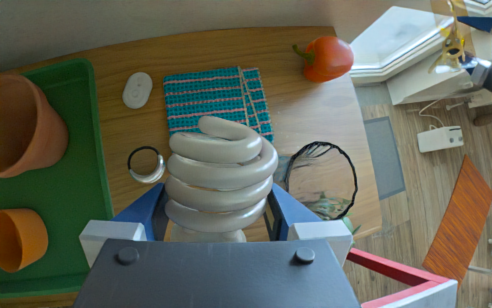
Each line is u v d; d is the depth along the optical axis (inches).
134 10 12.57
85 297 2.07
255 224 15.16
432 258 53.40
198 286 2.36
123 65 15.07
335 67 14.68
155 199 4.67
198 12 14.17
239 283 2.42
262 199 4.64
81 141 13.99
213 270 2.57
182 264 2.63
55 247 12.92
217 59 16.11
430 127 57.86
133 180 14.34
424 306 14.79
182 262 2.66
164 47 15.64
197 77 15.19
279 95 16.47
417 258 53.12
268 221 5.19
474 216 58.01
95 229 3.40
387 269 22.96
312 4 15.02
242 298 2.24
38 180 13.24
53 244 12.92
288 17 16.31
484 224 58.58
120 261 2.54
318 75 15.68
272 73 16.60
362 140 17.13
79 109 14.19
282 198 4.86
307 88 16.90
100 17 12.28
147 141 14.75
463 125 61.69
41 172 13.33
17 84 10.23
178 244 2.93
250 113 15.60
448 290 15.34
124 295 2.17
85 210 13.55
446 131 48.17
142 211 4.24
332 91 17.21
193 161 5.59
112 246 2.79
